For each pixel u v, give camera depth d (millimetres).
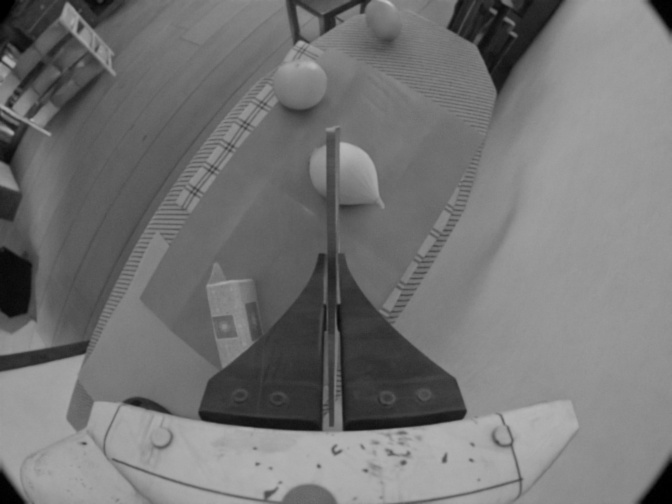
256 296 355
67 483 128
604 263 164
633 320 111
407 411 70
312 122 384
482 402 216
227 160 383
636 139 162
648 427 60
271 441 56
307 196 372
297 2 908
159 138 1311
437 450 53
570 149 303
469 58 400
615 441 75
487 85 393
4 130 1182
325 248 364
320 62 399
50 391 594
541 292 234
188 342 354
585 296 170
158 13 1458
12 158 1373
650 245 118
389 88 391
